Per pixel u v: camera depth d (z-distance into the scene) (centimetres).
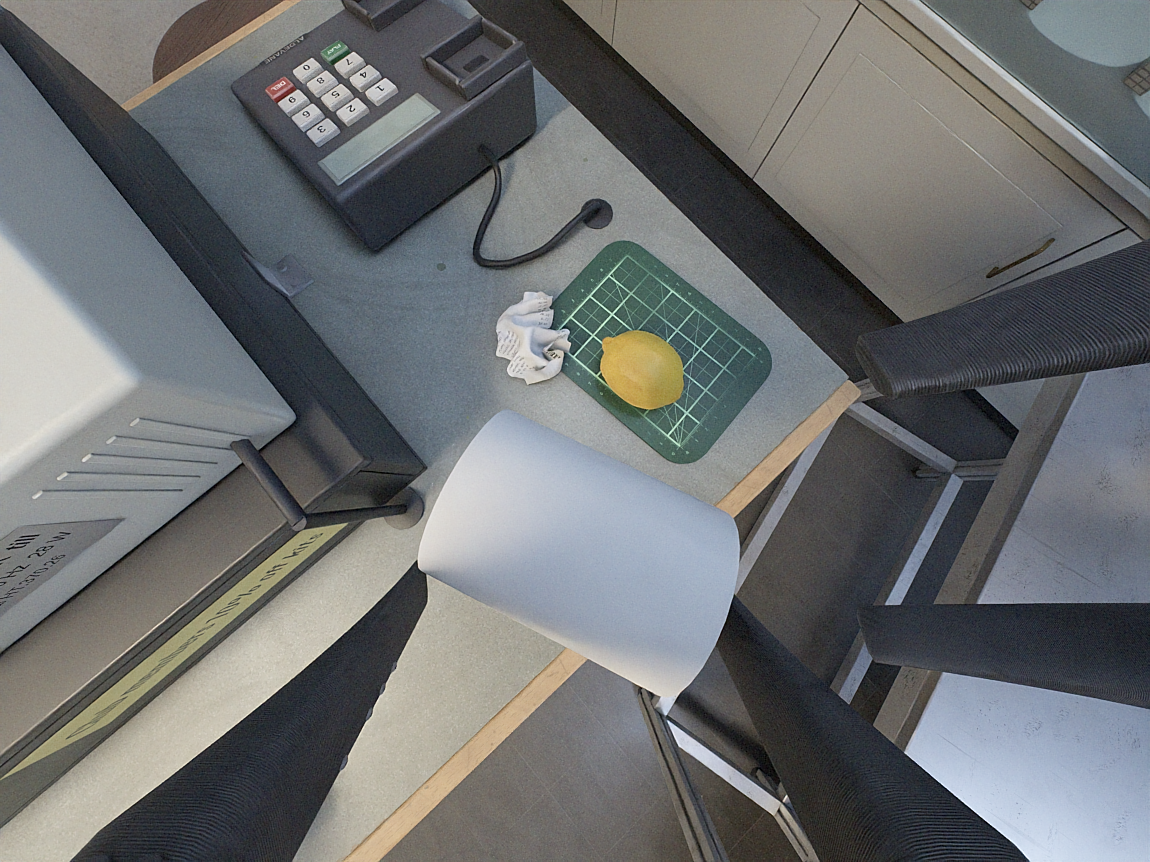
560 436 12.4
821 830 6.6
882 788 5.9
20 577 16.2
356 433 22.8
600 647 10.3
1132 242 76.4
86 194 19.3
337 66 31.6
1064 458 51.5
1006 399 114.9
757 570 118.8
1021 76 73.4
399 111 29.4
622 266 33.6
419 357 32.6
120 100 120.1
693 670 9.8
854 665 102.0
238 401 17.3
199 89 36.3
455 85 28.6
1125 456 51.6
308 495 20.7
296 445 21.1
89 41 108.2
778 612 116.9
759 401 32.3
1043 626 10.9
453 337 32.9
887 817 5.6
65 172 19.1
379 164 28.1
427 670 28.9
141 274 18.0
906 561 106.5
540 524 10.1
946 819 5.5
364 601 29.5
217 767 6.0
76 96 25.0
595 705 112.5
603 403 31.8
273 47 37.1
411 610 11.4
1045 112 72.7
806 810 7.0
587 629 10.2
